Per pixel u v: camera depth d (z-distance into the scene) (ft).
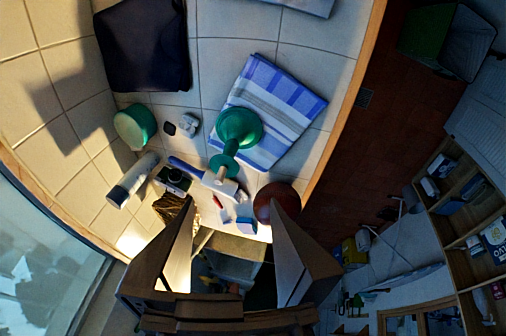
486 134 1.614
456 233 2.688
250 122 1.050
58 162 0.811
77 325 0.985
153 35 0.785
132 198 1.754
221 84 0.996
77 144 0.959
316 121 1.031
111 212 1.433
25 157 0.548
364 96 3.231
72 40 0.642
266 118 1.063
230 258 6.369
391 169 4.319
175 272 0.266
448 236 2.666
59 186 0.836
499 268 1.226
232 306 0.185
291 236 0.318
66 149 0.866
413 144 3.582
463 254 2.229
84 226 1.109
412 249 4.232
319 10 0.574
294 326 0.172
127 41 0.810
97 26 0.694
